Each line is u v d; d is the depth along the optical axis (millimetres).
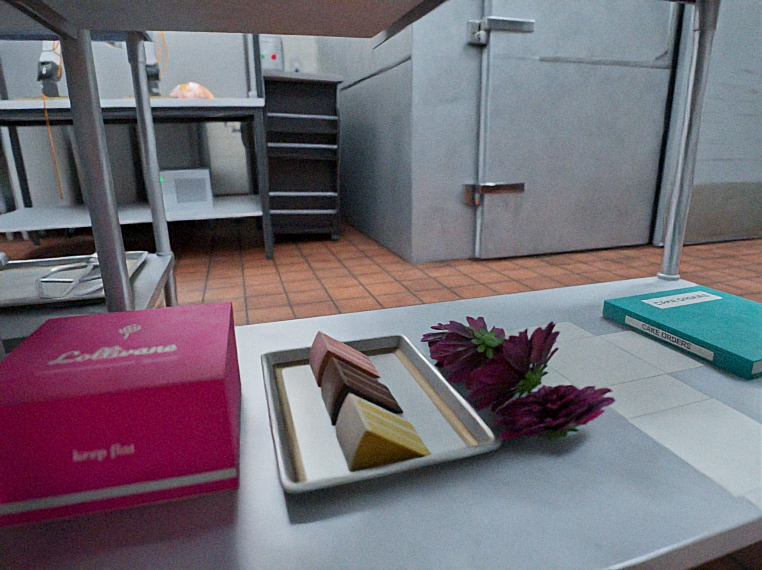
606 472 496
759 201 2596
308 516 445
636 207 2431
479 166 2175
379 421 522
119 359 481
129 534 423
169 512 450
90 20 611
